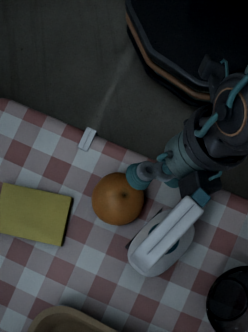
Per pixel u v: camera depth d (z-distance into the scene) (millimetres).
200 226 759
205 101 1455
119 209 704
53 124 795
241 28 1332
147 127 1554
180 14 1344
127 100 1572
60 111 1572
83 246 759
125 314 739
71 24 1625
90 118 1565
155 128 1553
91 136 787
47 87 1588
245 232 755
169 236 519
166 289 744
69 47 1610
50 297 747
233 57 1317
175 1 1352
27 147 789
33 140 791
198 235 757
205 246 754
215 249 752
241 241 753
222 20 1338
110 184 710
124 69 1590
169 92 1572
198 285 744
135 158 781
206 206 764
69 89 1584
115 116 1564
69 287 749
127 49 1602
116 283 748
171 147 579
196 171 561
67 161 783
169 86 1469
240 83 455
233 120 471
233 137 480
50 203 752
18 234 750
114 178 715
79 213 768
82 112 1569
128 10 1354
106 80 1586
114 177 717
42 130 794
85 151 785
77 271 753
